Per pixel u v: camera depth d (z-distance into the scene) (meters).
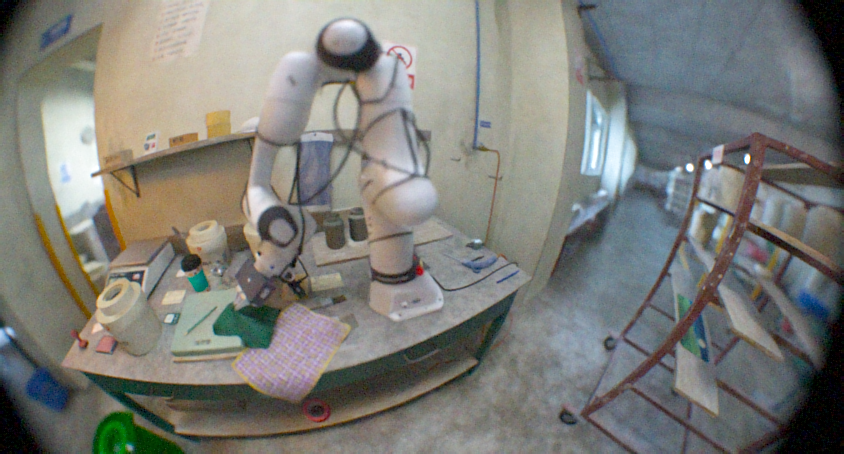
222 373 0.248
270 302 0.517
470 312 0.556
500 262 0.801
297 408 0.557
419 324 0.516
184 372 0.192
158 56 0.284
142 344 0.155
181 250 0.608
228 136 0.502
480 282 0.687
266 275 0.430
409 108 0.396
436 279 0.706
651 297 0.632
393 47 0.851
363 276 0.702
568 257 2.144
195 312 0.340
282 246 0.427
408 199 0.378
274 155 0.432
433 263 0.797
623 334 0.767
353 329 0.483
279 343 0.385
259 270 0.420
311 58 0.306
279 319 0.454
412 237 0.526
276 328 0.425
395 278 0.511
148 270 0.345
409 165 0.401
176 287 0.421
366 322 0.512
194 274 0.414
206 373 0.225
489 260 0.782
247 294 0.385
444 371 0.853
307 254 0.793
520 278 0.695
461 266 0.780
